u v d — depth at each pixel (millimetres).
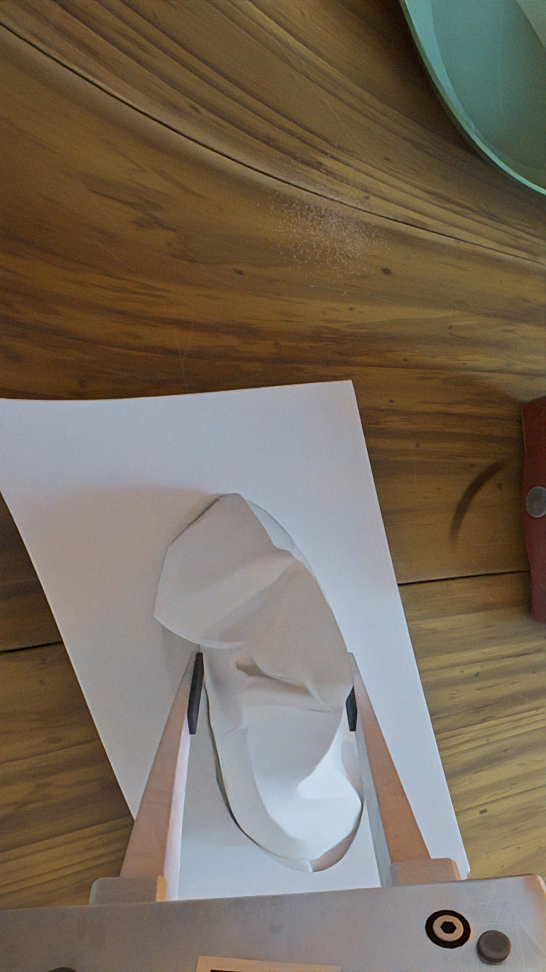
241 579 174
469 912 115
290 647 174
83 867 210
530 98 257
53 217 172
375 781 158
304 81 206
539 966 110
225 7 191
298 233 212
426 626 288
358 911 108
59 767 199
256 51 197
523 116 257
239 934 98
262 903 103
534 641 329
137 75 180
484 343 274
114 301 183
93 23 175
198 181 191
